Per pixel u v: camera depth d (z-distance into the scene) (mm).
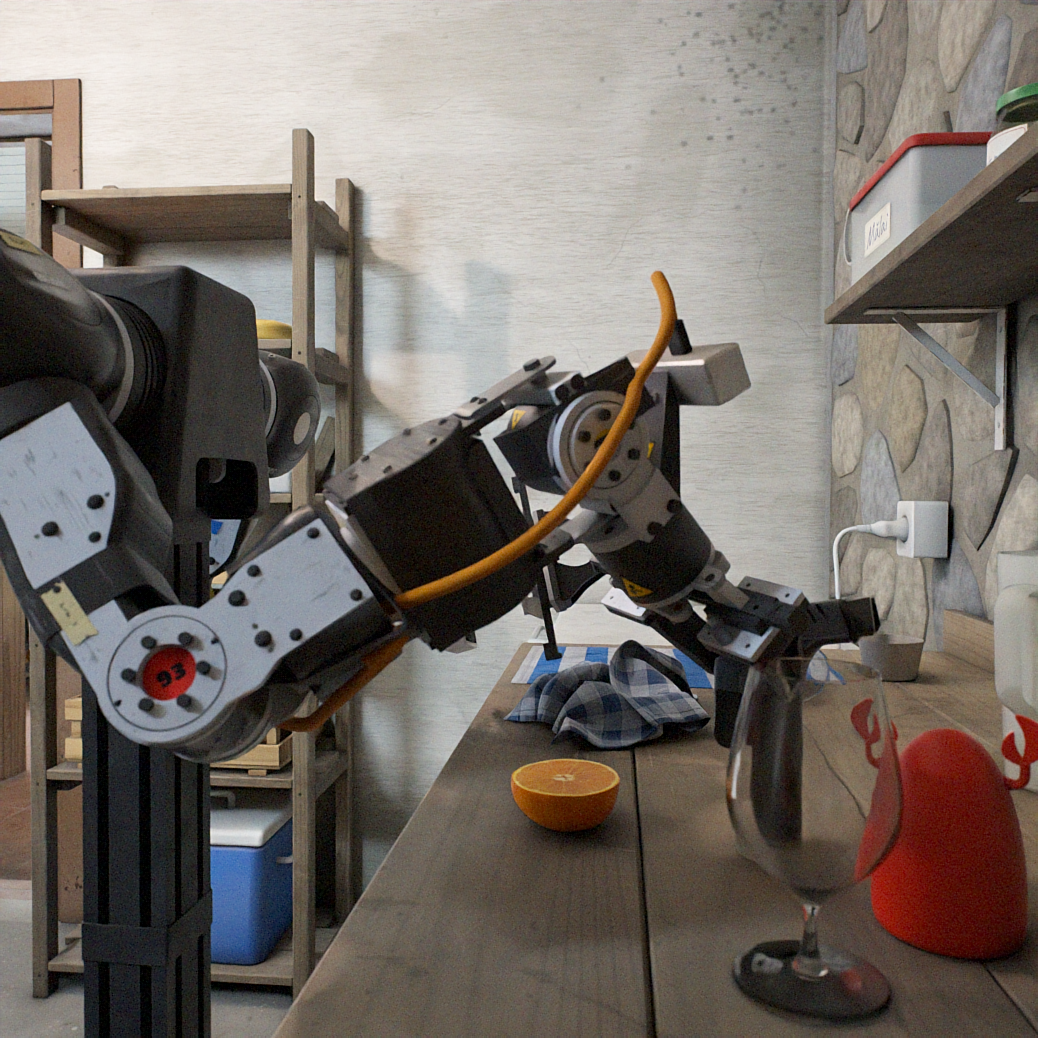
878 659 1048
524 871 511
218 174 2186
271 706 430
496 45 2111
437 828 577
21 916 2300
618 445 412
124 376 505
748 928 445
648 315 2091
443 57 2124
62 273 476
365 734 2185
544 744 773
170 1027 596
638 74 2079
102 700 362
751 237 2063
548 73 2100
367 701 2182
